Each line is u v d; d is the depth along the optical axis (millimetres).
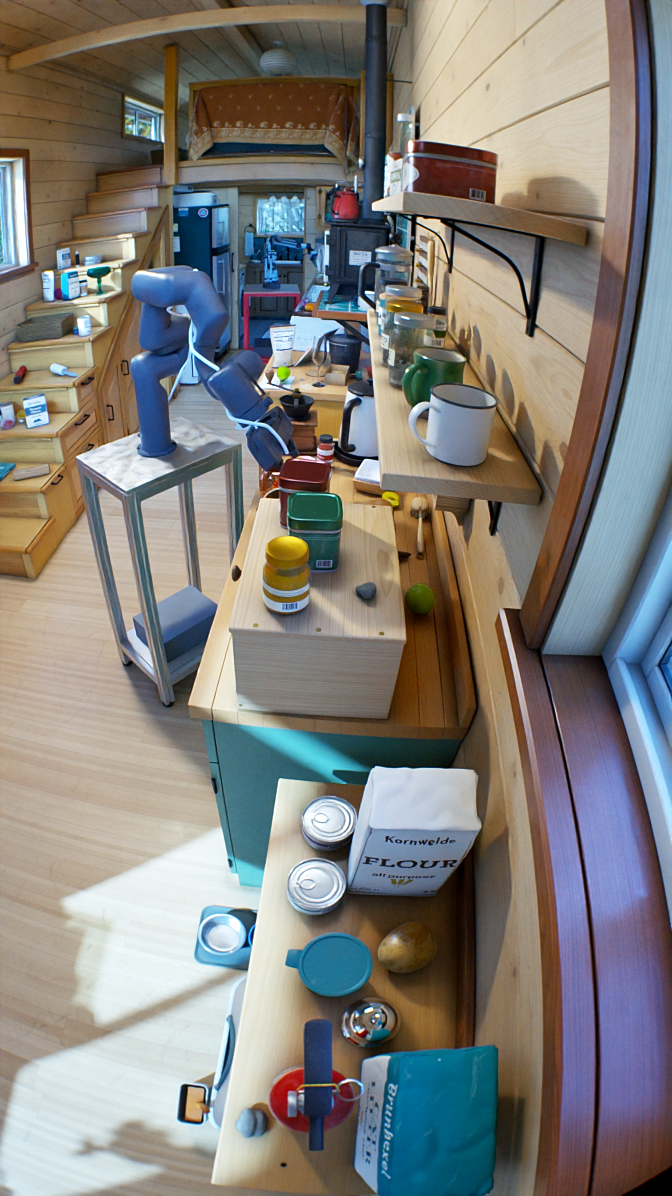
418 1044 514
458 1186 207
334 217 2133
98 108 3099
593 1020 263
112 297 3018
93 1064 931
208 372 1232
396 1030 531
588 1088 211
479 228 921
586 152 401
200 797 1717
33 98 2285
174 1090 899
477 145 852
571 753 489
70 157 2995
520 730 537
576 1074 225
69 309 3033
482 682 848
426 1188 211
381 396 865
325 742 954
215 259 4610
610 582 532
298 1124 296
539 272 614
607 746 490
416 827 581
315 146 3193
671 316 358
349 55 2865
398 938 616
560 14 331
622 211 334
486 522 917
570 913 350
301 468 982
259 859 1315
